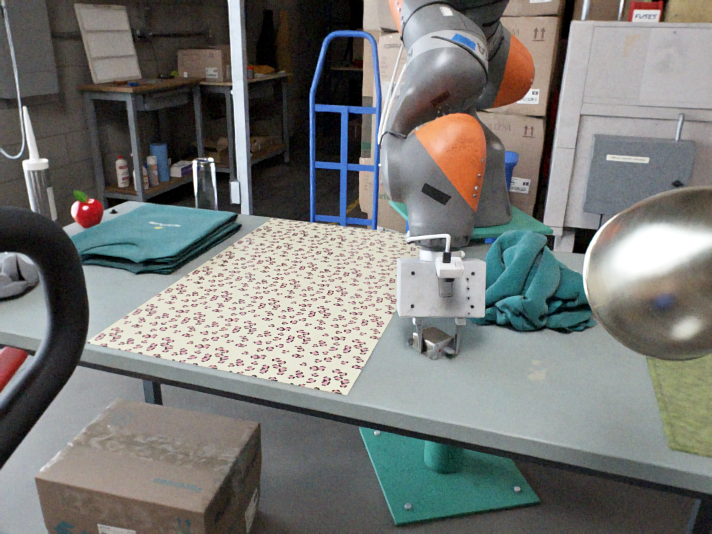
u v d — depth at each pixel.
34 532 1.642
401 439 2.015
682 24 2.219
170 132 5.014
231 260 1.355
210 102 5.528
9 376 0.396
